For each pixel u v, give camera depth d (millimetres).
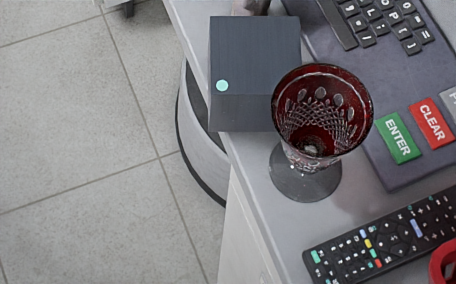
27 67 2100
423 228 1004
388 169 1037
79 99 2072
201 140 1851
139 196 1983
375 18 1115
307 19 1114
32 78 2089
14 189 1977
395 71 1089
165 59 2124
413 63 1095
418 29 1115
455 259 944
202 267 1924
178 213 1971
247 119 1037
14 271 1903
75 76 2096
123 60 2118
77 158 2013
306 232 1016
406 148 1044
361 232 998
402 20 1116
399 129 1054
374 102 1071
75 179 1993
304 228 1018
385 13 1118
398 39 1105
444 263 937
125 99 2077
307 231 1017
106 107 2067
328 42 1102
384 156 1043
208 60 1067
